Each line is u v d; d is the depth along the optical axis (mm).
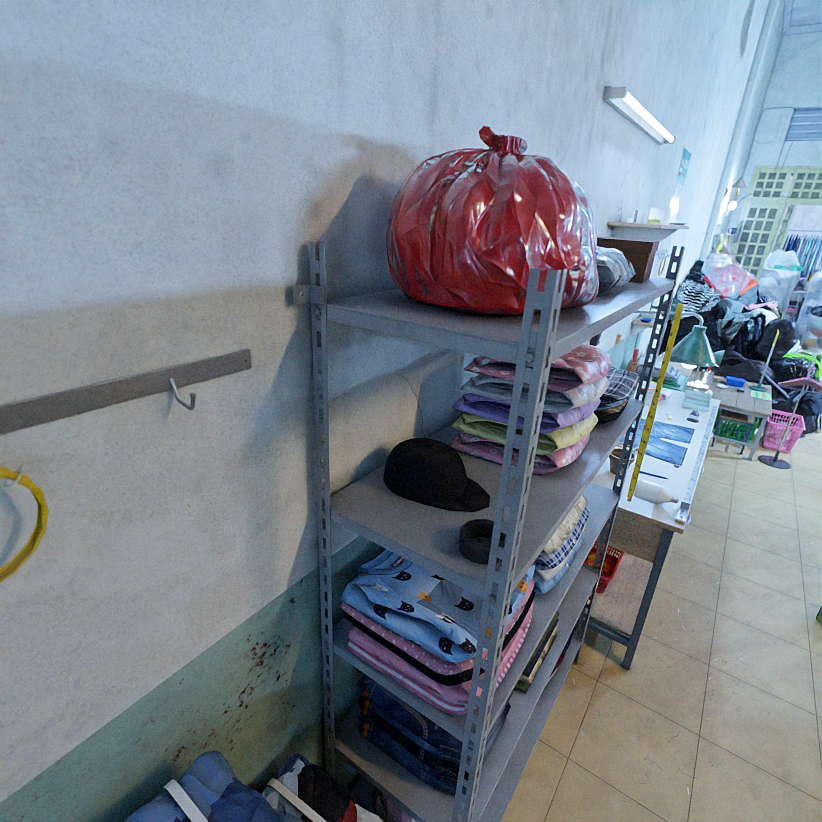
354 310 793
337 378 974
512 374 1146
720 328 4843
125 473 661
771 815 1655
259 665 1010
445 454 1049
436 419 1376
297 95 726
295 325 844
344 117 812
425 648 958
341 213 864
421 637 973
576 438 1187
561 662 1912
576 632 2158
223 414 768
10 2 449
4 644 592
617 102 1874
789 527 3276
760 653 2286
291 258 798
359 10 779
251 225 720
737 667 2206
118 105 541
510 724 1368
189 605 814
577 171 1781
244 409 800
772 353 4758
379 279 1001
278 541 957
